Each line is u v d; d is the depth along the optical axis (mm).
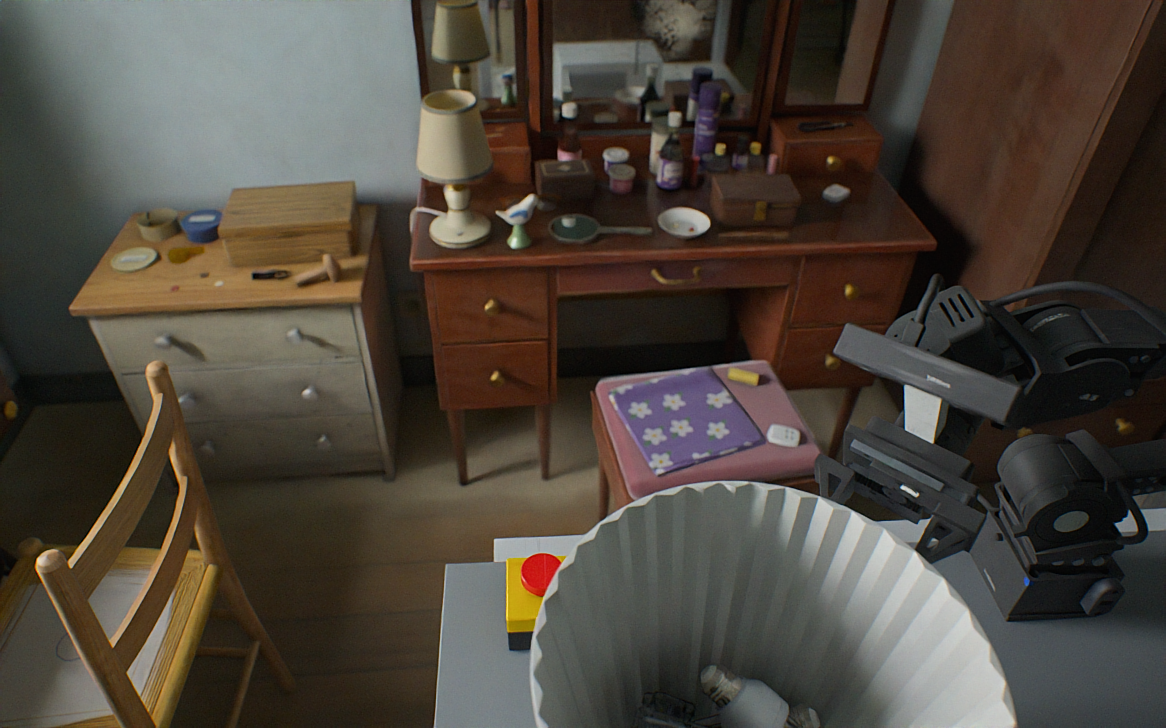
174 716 1614
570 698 544
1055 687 738
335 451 2010
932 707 524
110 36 1697
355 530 1981
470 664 747
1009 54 1626
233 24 1706
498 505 2050
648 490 1515
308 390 1842
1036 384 588
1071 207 1482
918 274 2038
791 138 1844
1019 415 609
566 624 529
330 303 1699
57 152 1846
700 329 2375
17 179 1877
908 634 547
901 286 1781
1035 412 613
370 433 1982
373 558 1919
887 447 620
